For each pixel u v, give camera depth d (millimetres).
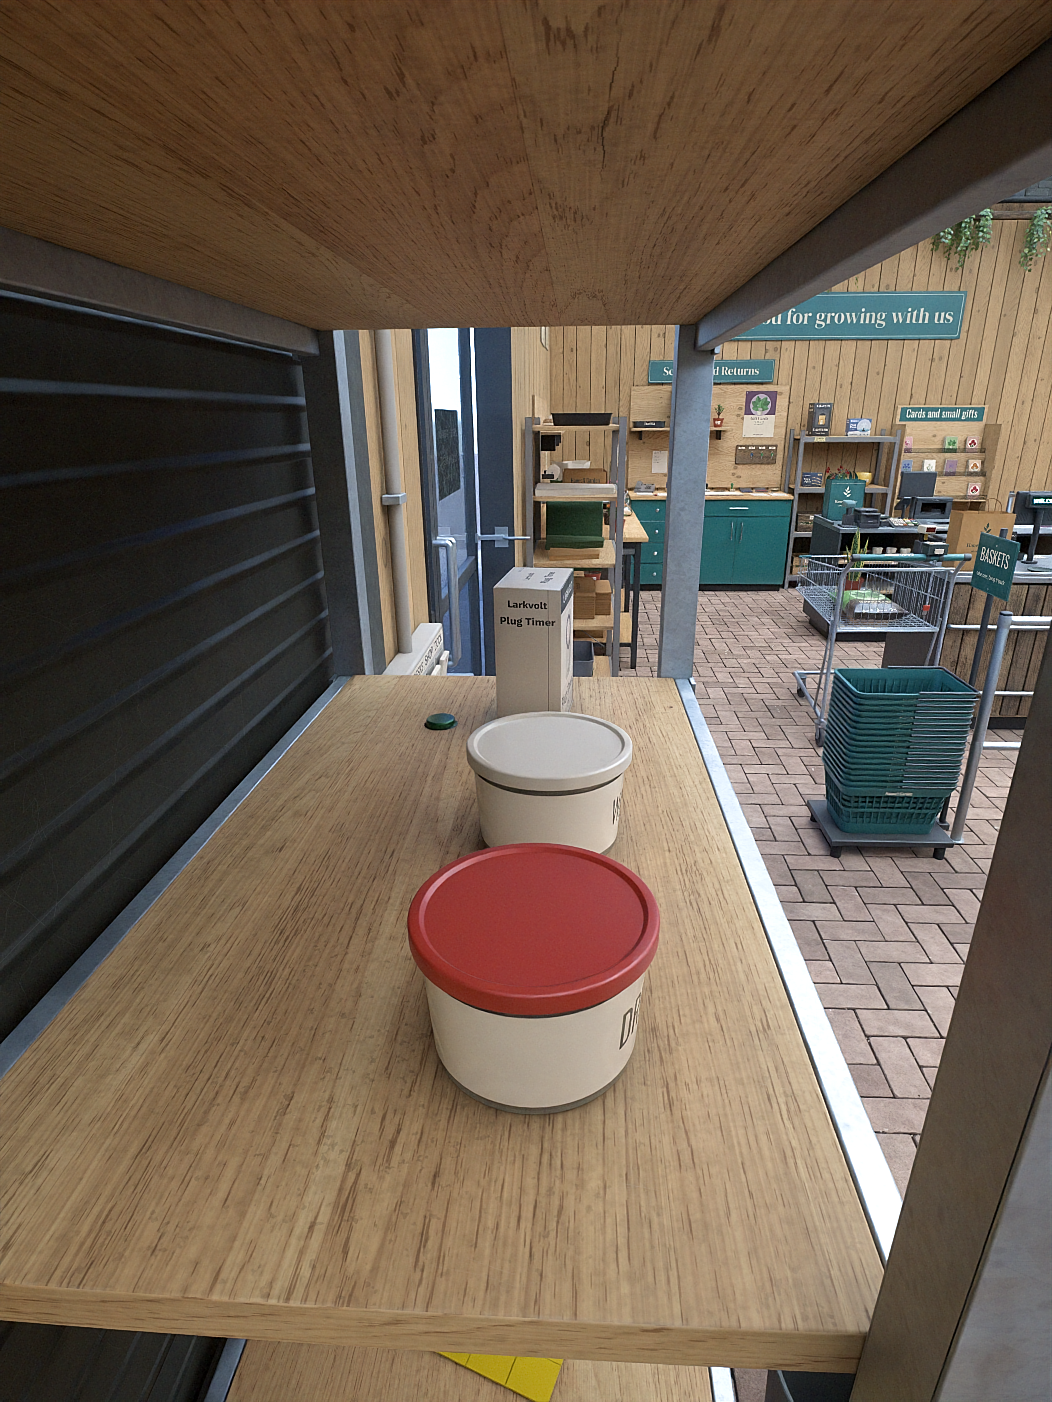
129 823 484
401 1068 332
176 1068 332
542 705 668
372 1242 261
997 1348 176
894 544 5998
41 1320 254
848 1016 2171
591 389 7350
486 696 777
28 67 177
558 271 440
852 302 6937
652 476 7596
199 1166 288
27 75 181
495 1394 547
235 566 631
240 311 555
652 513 7181
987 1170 165
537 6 154
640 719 714
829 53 175
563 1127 304
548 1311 240
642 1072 329
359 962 398
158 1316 249
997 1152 161
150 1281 249
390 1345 247
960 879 2805
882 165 255
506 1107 313
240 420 636
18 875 386
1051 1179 155
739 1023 355
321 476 771
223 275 438
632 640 5110
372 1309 241
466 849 501
